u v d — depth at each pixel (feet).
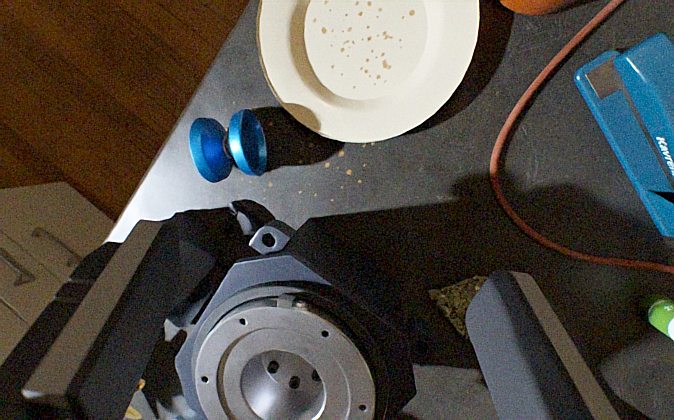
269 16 0.902
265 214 1.055
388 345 0.630
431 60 0.865
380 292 0.855
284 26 0.904
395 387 0.642
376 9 0.889
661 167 0.793
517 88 0.881
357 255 0.993
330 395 0.619
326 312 0.614
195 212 1.094
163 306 0.247
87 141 3.860
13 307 2.430
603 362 0.962
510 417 0.238
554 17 0.841
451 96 0.910
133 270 0.201
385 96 0.916
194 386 0.719
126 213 1.137
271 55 0.918
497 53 0.875
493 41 0.872
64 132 3.889
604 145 0.870
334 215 1.019
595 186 0.889
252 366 0.699
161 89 3.607
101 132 3.812
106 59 3.653
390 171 0.970
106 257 0.220
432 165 0.948
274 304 0.610
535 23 0.850
